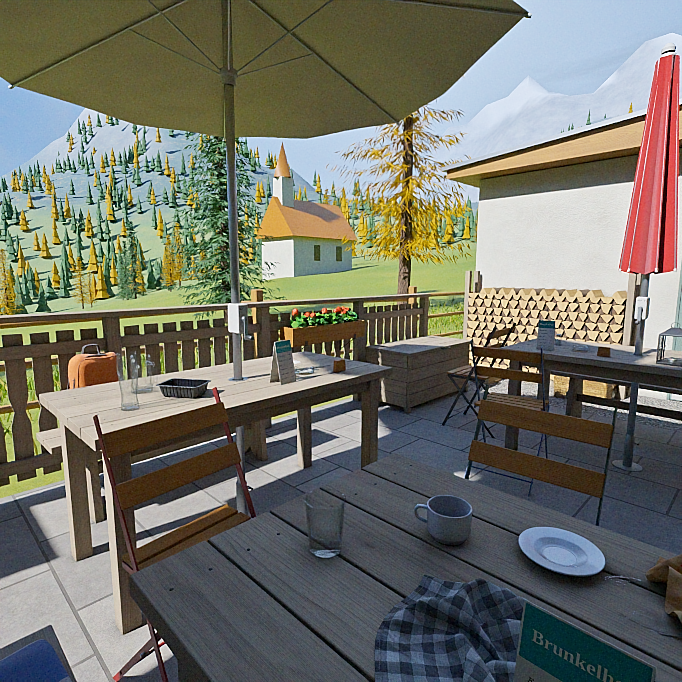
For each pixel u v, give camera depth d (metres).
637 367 2.498
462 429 3.586
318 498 1.006
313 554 0.805
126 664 1.297
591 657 0.382
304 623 0.652
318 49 2.233
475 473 2.795
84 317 2.543
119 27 2.027
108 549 2.020
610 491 2.566
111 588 1.770
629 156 4.465
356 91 2.538
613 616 0.660
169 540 1.328
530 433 3.498
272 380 2.075
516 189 5.293
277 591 0.711
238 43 2.245
